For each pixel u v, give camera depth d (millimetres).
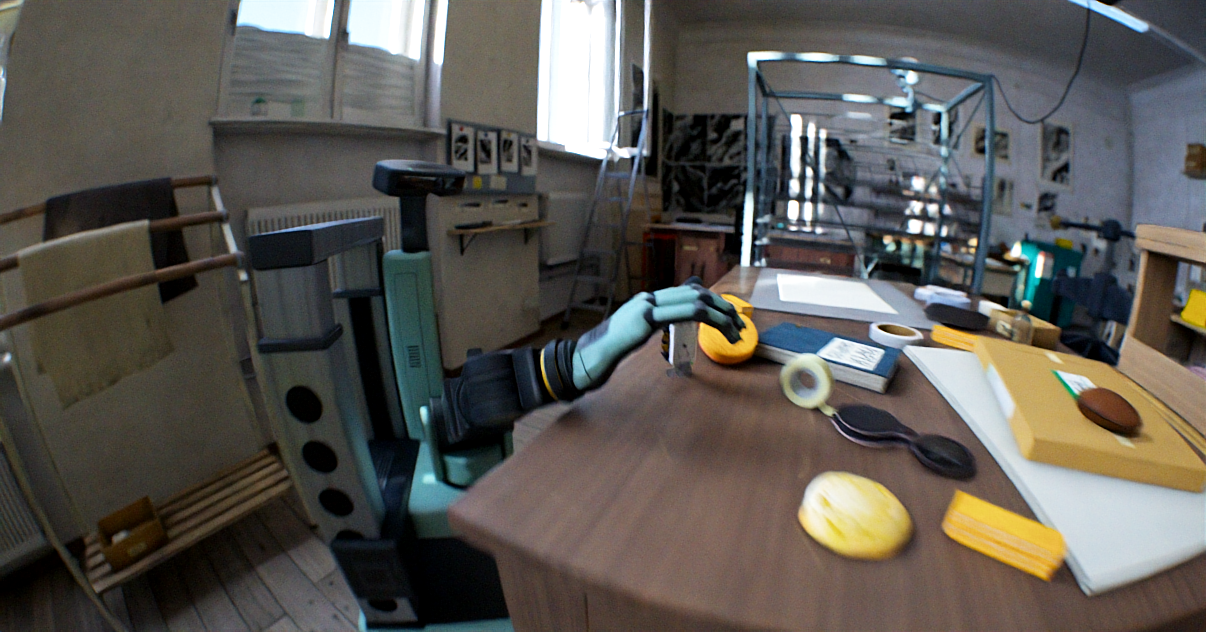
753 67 1301
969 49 3702
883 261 4621
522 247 3038
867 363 471
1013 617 127
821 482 275
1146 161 2359
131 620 423
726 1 4320
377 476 757
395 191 707
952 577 174
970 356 525
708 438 363
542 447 345
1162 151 1955
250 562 899
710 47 5376
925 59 4103
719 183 5871
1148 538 106
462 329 2562
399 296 827
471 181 2428
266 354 467
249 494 997
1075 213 3514
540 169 3318
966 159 4224
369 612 625
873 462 309
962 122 4112
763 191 1896
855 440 341
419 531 704
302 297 478
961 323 691
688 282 414
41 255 341
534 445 348
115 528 547
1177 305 1128
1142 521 124
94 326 531
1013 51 3288
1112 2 262
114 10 417
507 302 2961
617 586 207
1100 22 1637
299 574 930
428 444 742
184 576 708
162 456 905
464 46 2130
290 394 492
